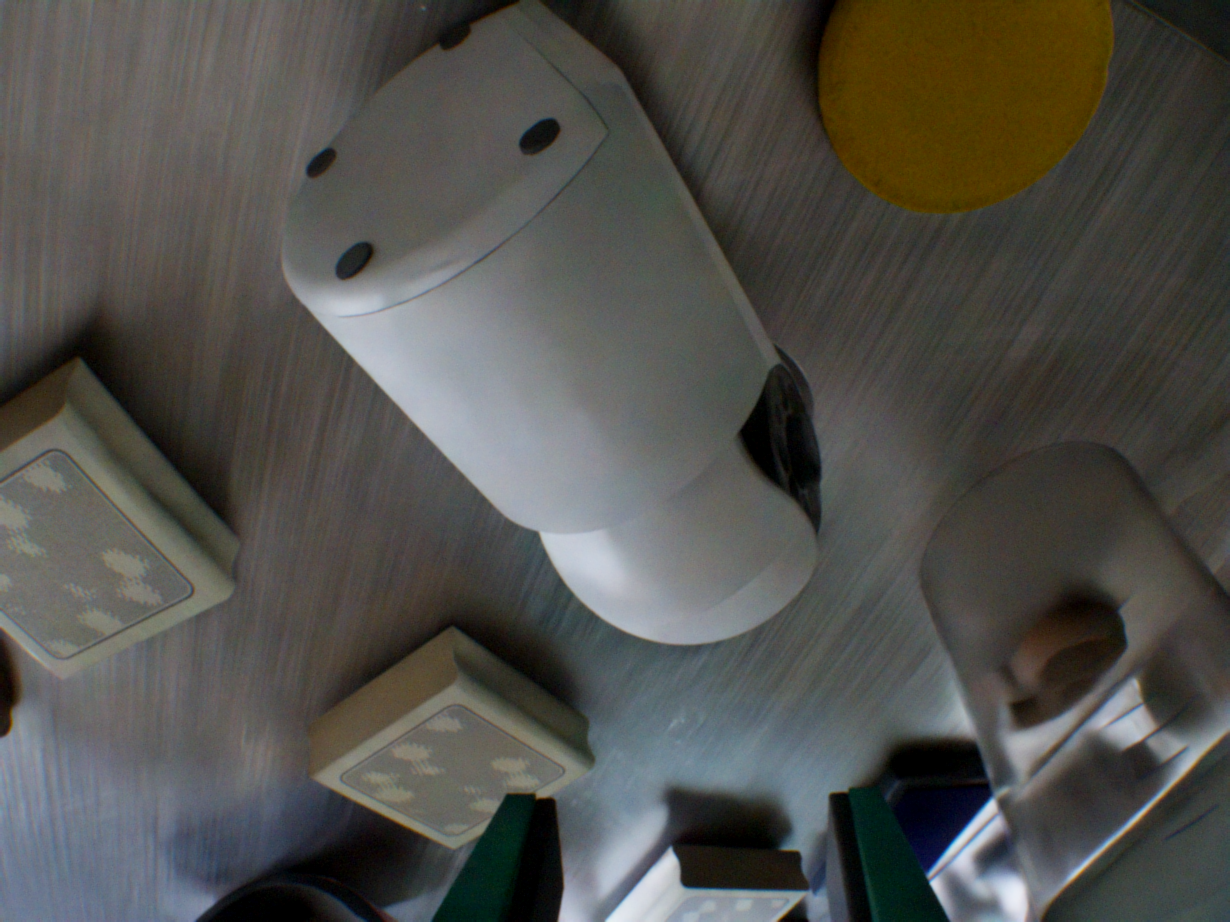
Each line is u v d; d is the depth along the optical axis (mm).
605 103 181
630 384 206
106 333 259
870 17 231
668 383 211
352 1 221
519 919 88
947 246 304
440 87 214
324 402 291
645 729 430
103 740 365
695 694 422
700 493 243
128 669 343
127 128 225
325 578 336
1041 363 344
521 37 209
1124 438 379
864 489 365
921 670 448
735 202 280
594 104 181
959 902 577
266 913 460
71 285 247
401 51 232
